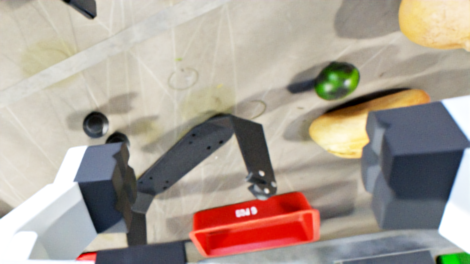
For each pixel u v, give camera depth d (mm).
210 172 841
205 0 508
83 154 100
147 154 798
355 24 527
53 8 529
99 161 95
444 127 65
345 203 922
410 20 454
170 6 518
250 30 543
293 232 989
